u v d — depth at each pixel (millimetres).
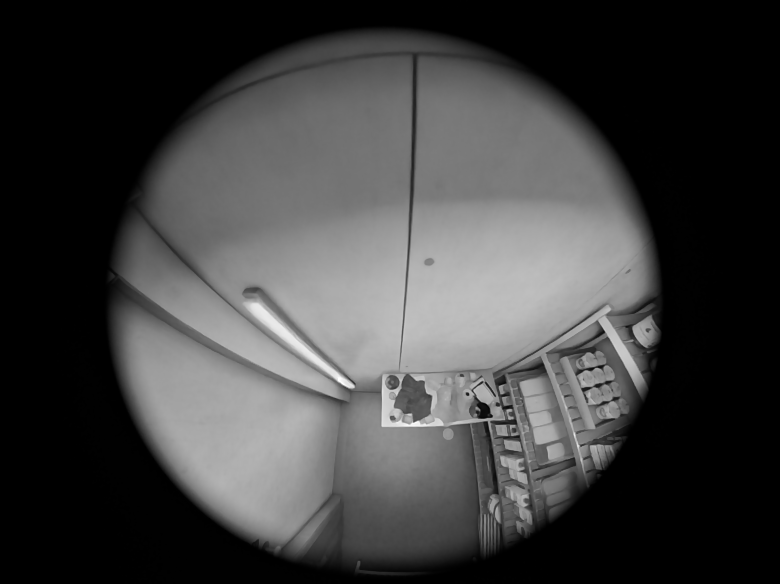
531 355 729
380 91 114
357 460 1318
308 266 308
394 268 311
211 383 394
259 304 358
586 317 453
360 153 164
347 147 159
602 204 168
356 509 1041
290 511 581
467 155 160
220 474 334
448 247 269
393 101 122
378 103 124
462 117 129
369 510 1036
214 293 365
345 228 245
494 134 137
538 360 869
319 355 675
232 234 242
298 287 357
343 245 271
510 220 220
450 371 950
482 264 295
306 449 877
